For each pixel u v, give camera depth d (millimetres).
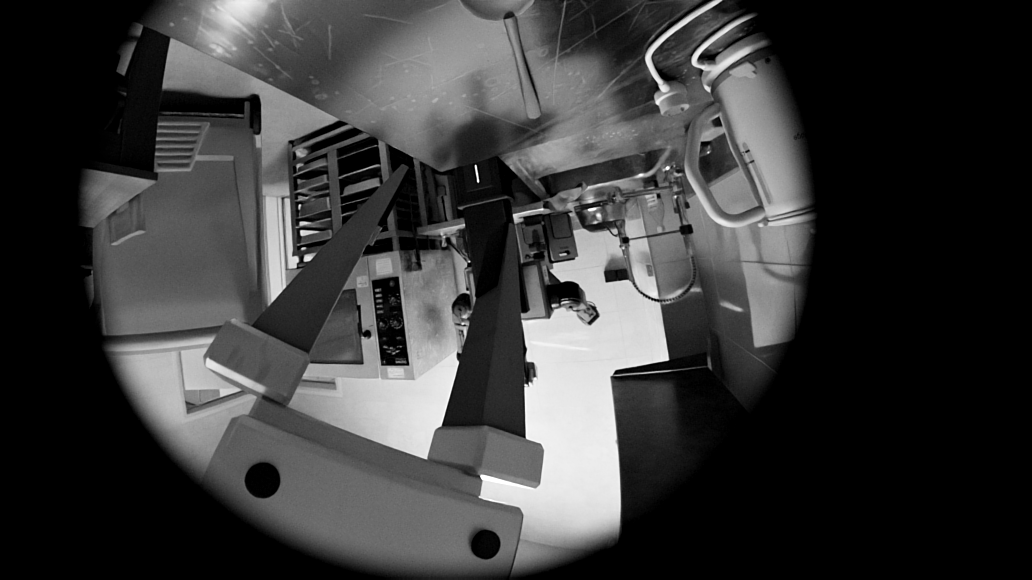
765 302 749
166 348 1261
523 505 2077
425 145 536
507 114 465
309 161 2234
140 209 859
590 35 309
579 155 818
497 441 80
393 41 285
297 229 2194
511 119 484
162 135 1410
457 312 1509
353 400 2755
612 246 2045
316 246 2085
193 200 1456
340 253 96
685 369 1271
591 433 1968
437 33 283
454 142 541
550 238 1830
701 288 1313
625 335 1956
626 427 943
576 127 549
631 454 796
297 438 54
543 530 1992
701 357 1252
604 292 2036
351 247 98
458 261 2473
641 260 1713
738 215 367
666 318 1360
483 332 111
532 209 1669
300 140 2337
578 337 2072
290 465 51
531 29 293
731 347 1034
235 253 1498
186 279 1369
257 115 1657
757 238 760
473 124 483
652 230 1423
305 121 2081
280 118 1988
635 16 284
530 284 1326
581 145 742
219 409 2595
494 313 111
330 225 2314
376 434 2627
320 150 2164
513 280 121
